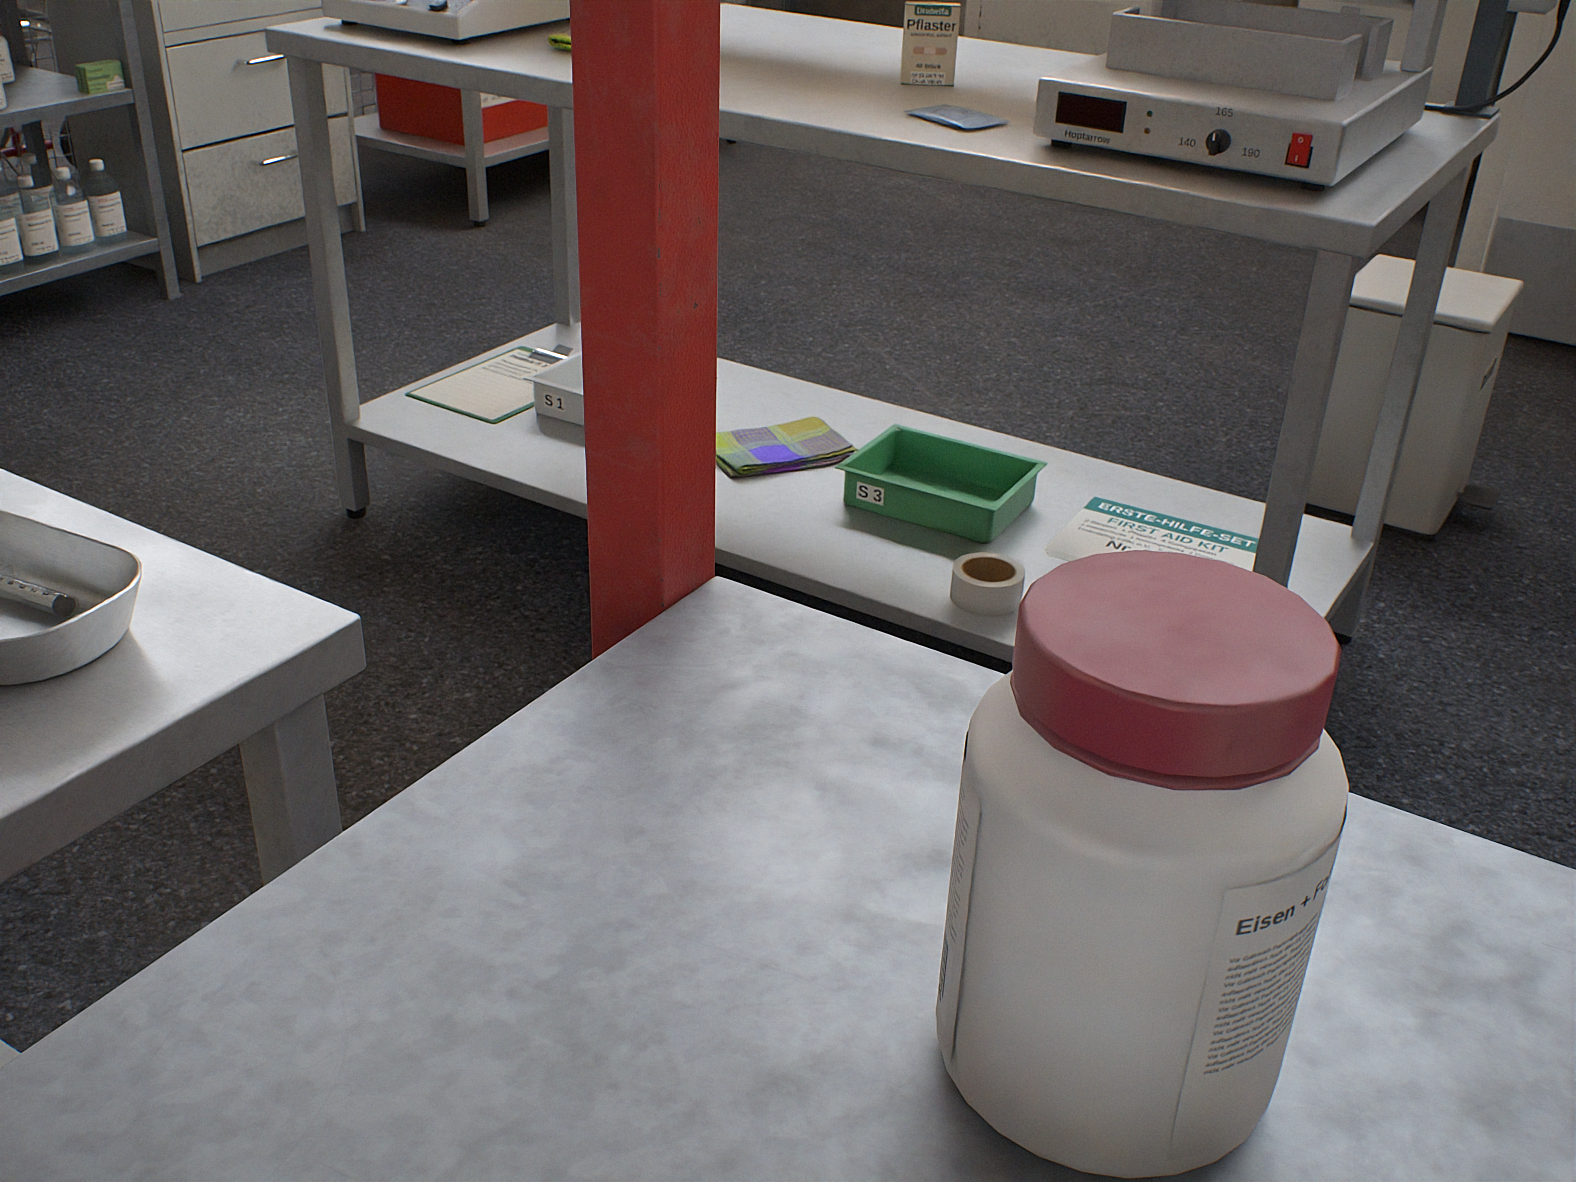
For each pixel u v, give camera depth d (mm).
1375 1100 376
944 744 501
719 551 2454
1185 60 1933
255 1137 356
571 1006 395
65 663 870
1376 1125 369
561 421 2862
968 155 1931
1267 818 310
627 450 549
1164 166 1901
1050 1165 356
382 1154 353
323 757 987
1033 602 329
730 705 516
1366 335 2898
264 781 976
